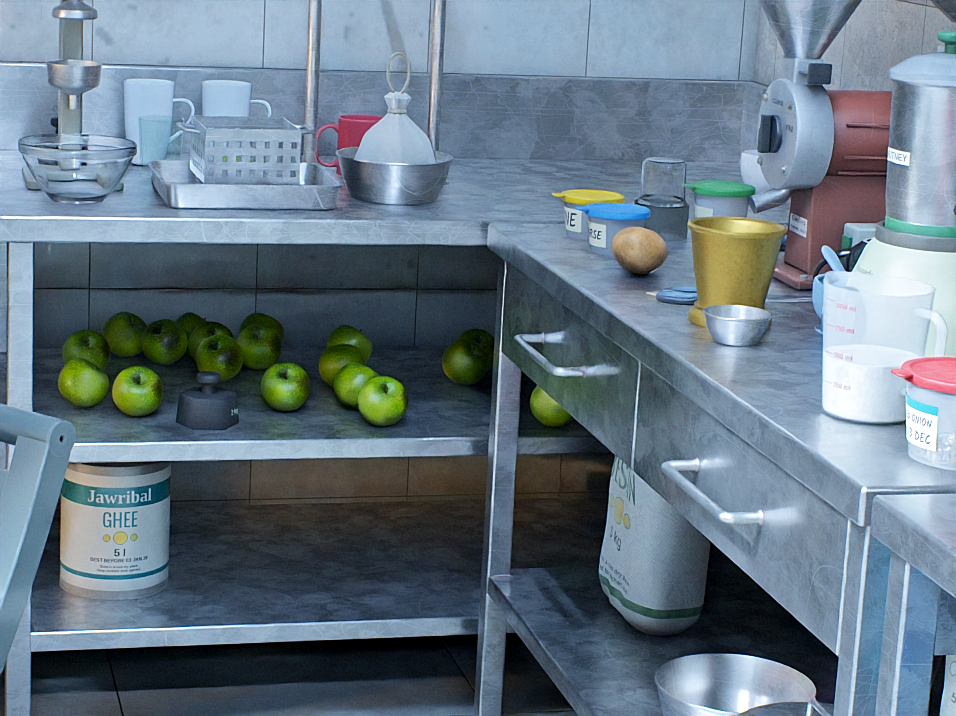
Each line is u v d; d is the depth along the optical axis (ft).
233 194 11.113
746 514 7.779
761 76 13.656
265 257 13.294
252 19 12.944
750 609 11.152
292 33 13.020
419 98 13.196
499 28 13.315
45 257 12.975
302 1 12.990
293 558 12.580
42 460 8.172
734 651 10.557
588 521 13.559
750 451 7.892
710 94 13.634
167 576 12.009
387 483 13.820
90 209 10.941
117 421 11.499
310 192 11.204
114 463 11.700
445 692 12.489
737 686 9.761
